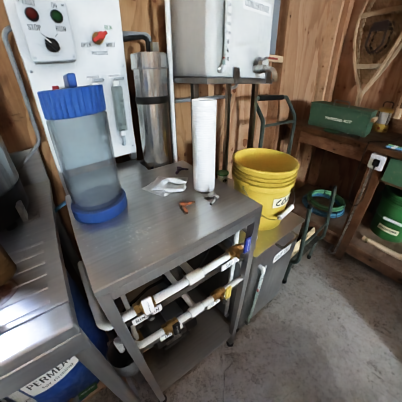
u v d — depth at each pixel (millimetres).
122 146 776
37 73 516
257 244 770
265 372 896
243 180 757
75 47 545
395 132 1390
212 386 852
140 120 709
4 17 519
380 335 1004
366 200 1215
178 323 487
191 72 689
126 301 744
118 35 599
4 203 434
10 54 491
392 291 1227
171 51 696
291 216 914
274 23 1015
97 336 684
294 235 897
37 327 268
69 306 302
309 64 1549
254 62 710
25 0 408
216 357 963
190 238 445
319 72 1666
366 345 967
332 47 1511
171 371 797
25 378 258
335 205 1782
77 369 577
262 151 897
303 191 1996
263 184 718
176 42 697
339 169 1932
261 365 923
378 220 1399
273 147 1541
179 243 432
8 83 587
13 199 461
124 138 747
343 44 1523
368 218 1607
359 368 883
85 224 480
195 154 555
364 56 1450
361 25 1360
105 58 608
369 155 1125
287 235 836
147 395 818
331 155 1956
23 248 401
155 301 450
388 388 809
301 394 813
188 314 581
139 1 710
